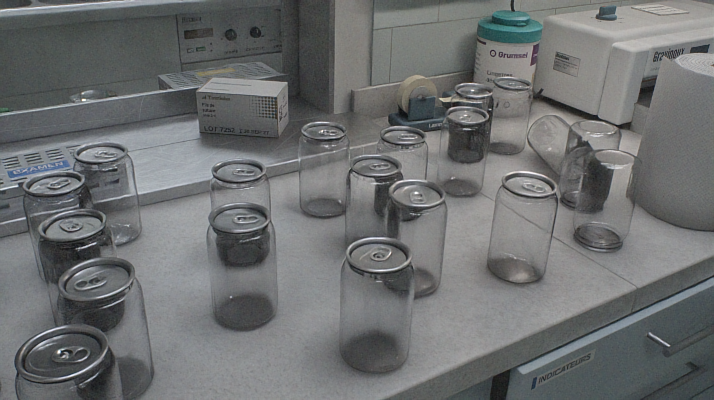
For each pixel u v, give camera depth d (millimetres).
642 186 899
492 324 670
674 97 823
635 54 1096
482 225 852
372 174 716
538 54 1273
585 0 1363
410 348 634
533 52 1163
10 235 801
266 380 590
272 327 657
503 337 652
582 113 1246
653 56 1123
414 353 627
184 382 585
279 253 780
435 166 1014
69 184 688
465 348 636
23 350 451
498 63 1163
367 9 1107
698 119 800
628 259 787
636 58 1101
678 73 812
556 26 1219
